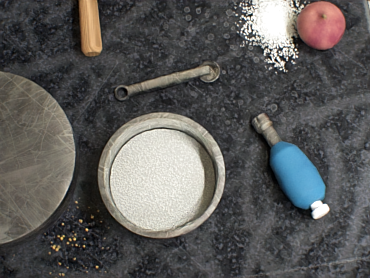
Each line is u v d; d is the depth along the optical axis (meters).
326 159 1.126
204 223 1.111
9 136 1.070
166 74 1.151
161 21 1.166
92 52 1.132
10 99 1.079
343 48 1.156
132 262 1.102
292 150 1.091
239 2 1.170
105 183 1.064
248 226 1.110
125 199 1.090
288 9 1.167
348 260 1.100
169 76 1.132
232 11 1.168
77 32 1.164
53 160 1.063
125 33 1.163
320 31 1.116
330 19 1.115
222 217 1.113
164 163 1.098
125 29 1.165
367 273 1.096
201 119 1.139
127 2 1.172
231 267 1.100
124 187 1.093
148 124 1.090
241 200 1.117
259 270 1.099
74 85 1.150
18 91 1.081
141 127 1.092
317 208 1.074
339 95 1.143
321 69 1.150
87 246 1.107
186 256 1.103
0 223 1.048
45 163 1.062
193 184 1.092
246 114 1.139
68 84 1.150
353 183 1.119
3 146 1.067
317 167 1.124
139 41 1.161
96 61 1.156
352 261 1.100
